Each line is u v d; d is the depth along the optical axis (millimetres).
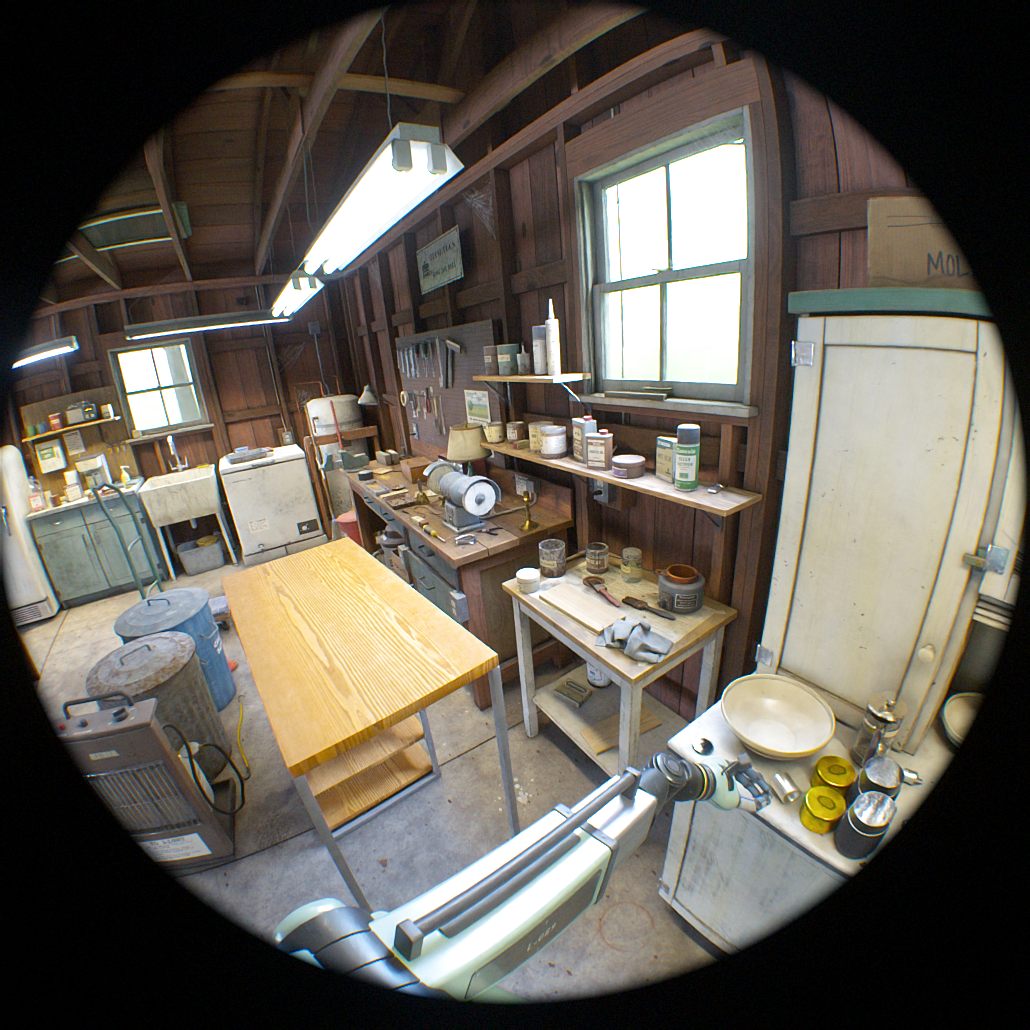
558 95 1603
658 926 1165
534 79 1326
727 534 1445
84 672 2479
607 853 442
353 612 1282
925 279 612
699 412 1340
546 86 1637
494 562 1974
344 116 2650
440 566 2088
